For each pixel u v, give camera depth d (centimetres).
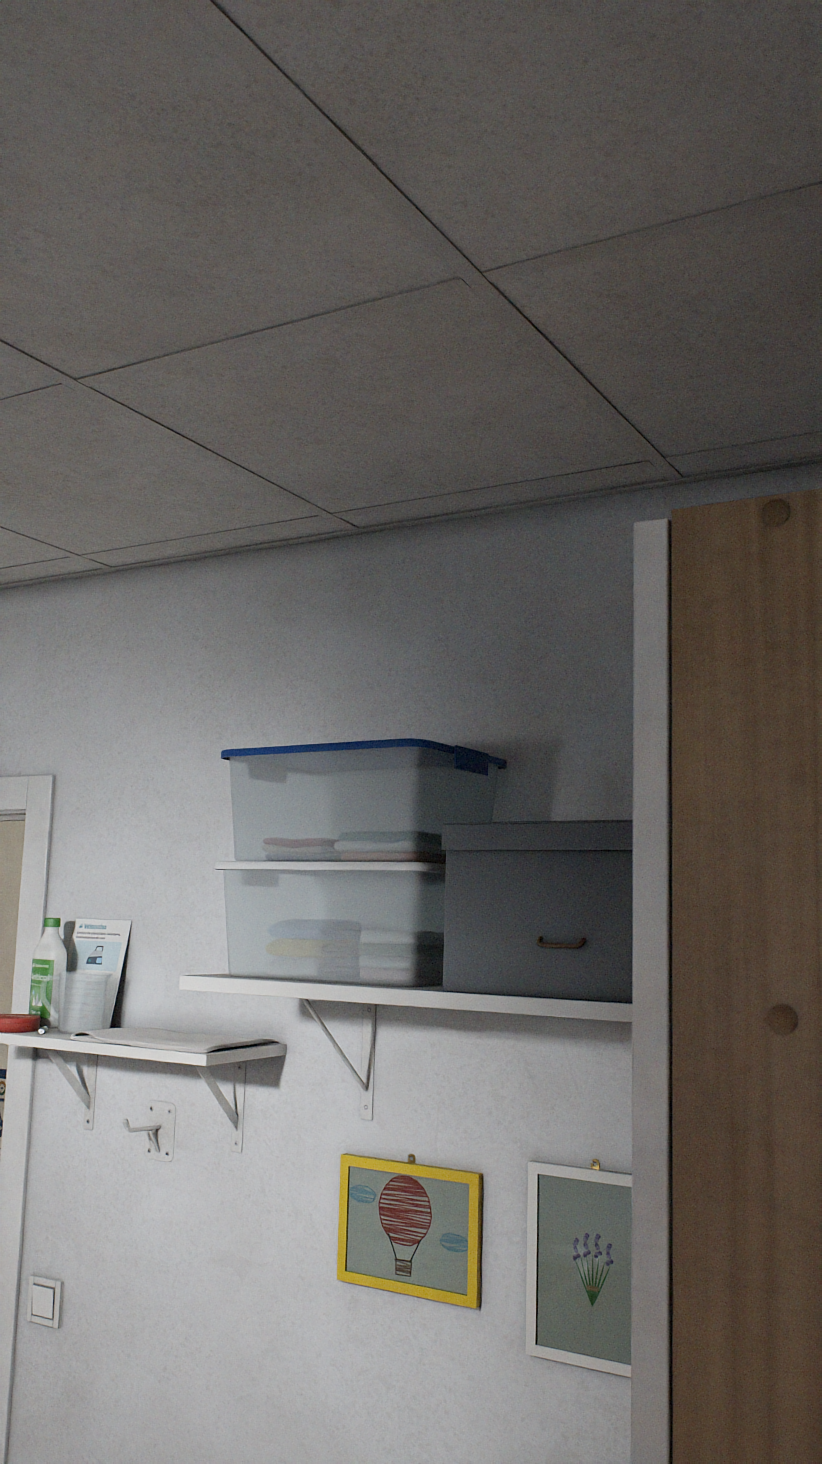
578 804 194.6
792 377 155.5
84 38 98.3
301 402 167.2
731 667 57.0
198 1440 213.8
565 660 199.1
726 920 55.5
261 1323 210.7
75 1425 227.7
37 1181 240.7
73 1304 231.9
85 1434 226.3
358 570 222.2
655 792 58.1
